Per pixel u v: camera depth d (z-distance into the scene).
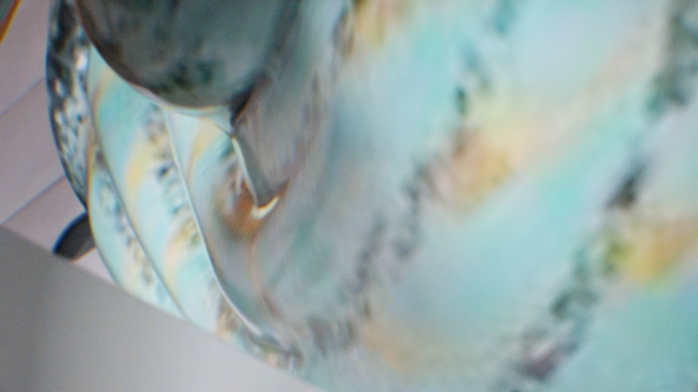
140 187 0.164
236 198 0.141
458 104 0.106
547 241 0.106
